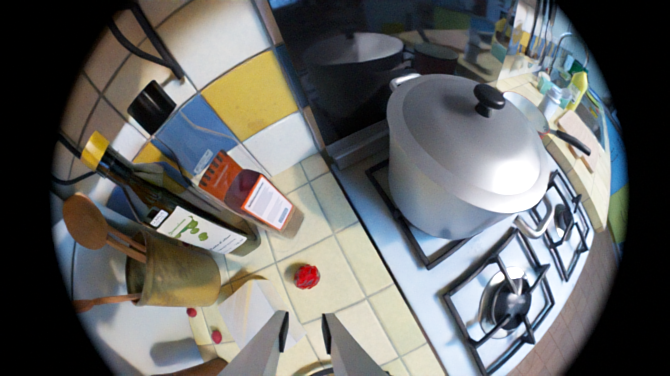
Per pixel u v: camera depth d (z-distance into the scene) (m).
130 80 0.079
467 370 0.153
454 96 0.158
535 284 0.156
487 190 0.120
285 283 0.252
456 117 0.144
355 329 0.205
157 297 0.135
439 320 0.215
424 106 0.161
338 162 0.347
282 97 0.222
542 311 0.145
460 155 0.132
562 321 0.387
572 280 0.132
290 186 0.329
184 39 0.093
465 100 0.151
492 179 0.119
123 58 0.053
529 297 0.160
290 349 0.202
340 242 0.267
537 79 0.350
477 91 0.121
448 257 0.258
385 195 0.313
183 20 0.075
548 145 0.271
